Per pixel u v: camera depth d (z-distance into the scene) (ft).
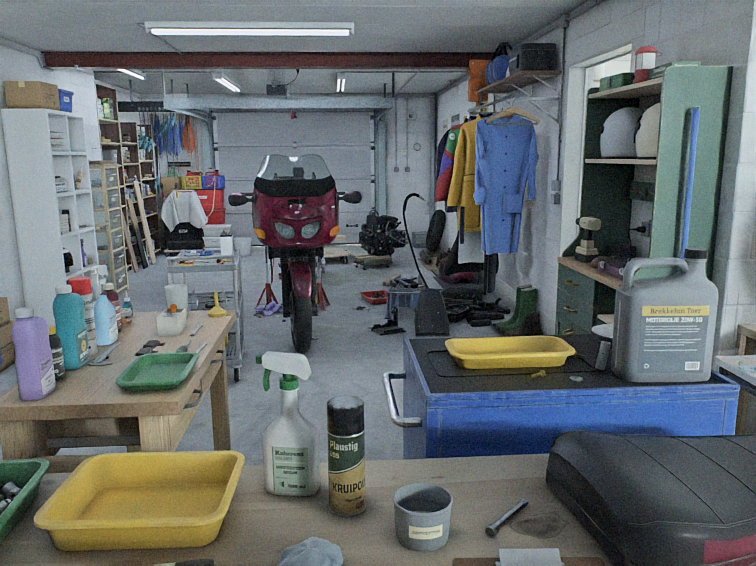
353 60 20.073
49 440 5.565
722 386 4.436
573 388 4.474
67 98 18.678
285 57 19.915
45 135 16.966
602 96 10.788
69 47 18.558
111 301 7.210
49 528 3.162
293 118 32.810
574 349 4.934
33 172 17.136
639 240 11.353
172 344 6.871
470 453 4.407
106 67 19.455
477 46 18.983
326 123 32.973
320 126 32.982
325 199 14.893
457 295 21.195
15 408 5.194
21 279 17.714
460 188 18.351
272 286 23.544
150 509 3.636
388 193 34.095
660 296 4.432
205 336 7.167
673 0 10.057
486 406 4.352
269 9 13.975
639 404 4.420
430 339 5.693
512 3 13.611
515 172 16.319
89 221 19.958
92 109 23.219
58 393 5.469
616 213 11.614
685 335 4.486
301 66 19.796
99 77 25.540
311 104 24.225
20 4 13.329
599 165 11.413
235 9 13.947
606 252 11.751
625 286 4.569
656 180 8.826
